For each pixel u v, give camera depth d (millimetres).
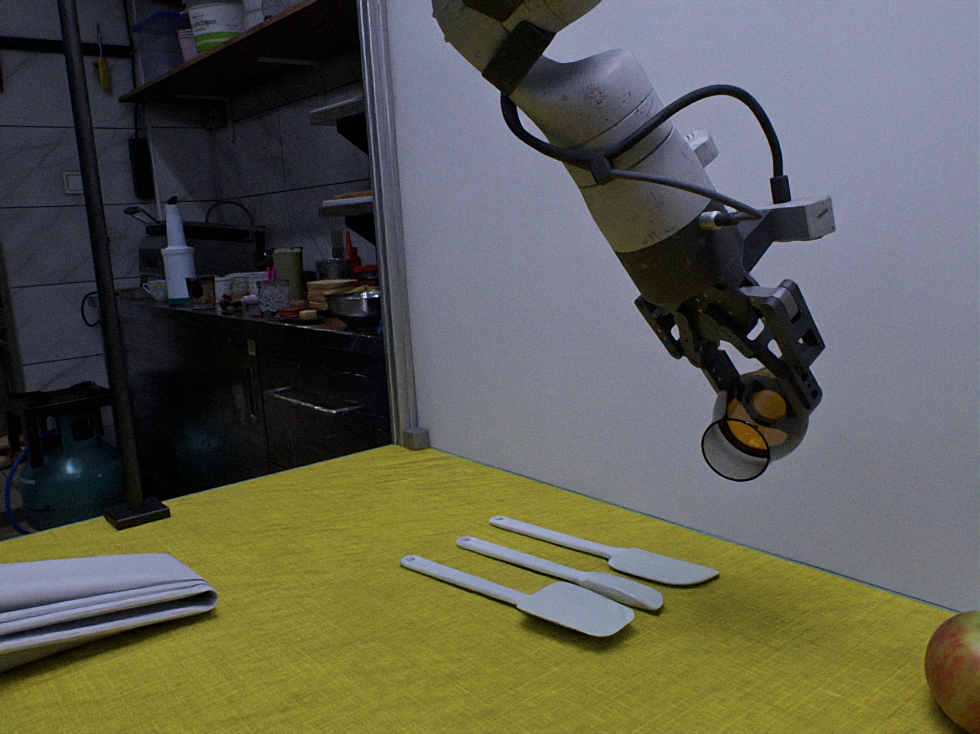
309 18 2161
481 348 1079
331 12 2113
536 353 994
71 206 3258
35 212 3180
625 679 581
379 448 1219
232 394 2303
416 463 1132
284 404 2039
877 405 673
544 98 480
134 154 3347
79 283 3302
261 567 811
